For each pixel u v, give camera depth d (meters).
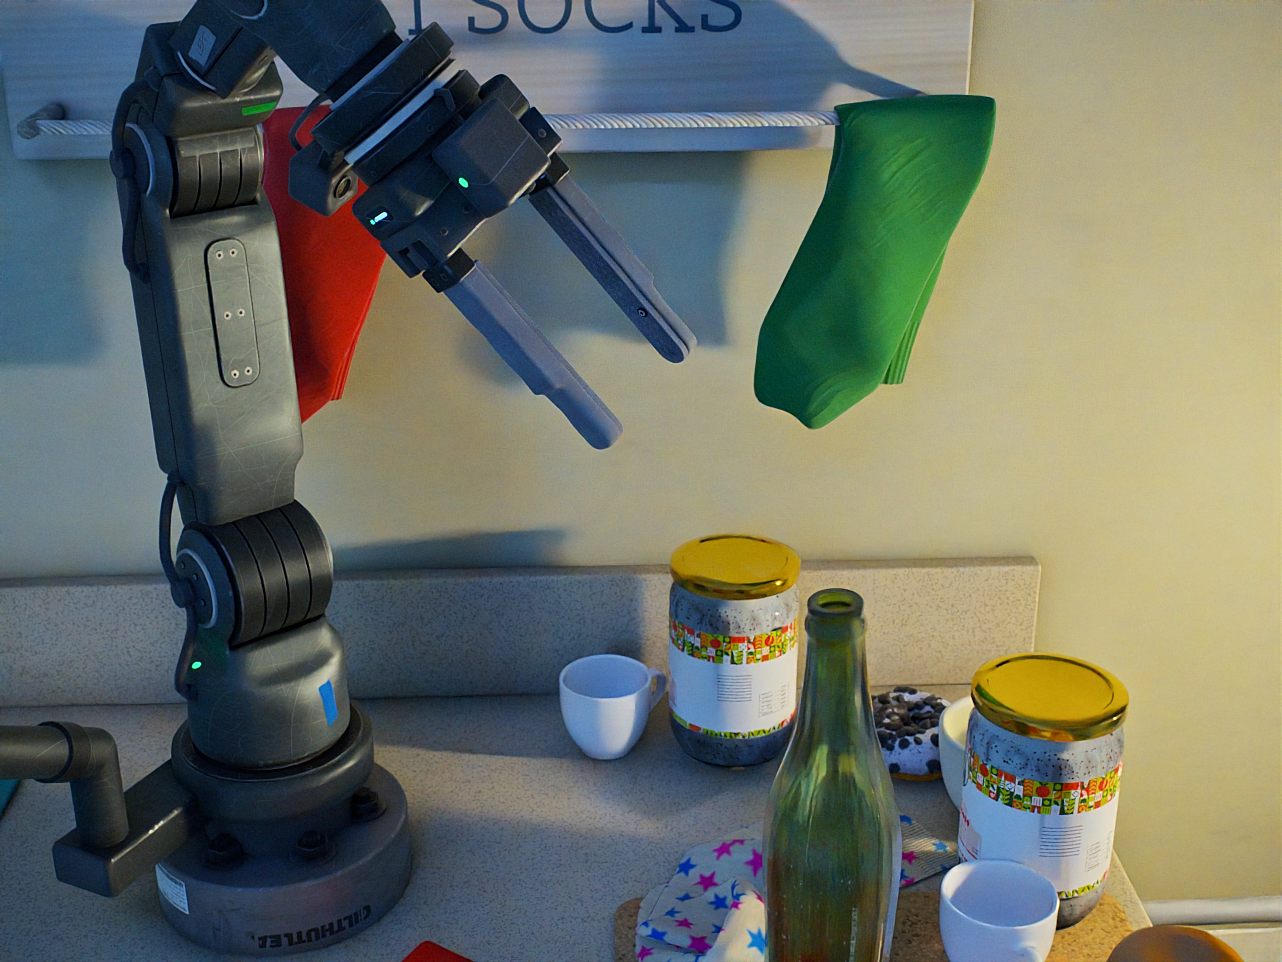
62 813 1.058
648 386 1.127
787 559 1.077
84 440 1.125
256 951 0.924
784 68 1.033
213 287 0.842
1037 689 0.915
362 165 0.678
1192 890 1.307
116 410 1.118
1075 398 1.143
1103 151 1.077
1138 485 1.170
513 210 1.076
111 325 1.095
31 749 0.798
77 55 1.012
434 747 1.129
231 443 0.868
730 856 0.978
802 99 1.040
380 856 0.944
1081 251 1.102
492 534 1.164
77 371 1.106
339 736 0.938
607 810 1.058
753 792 1.077
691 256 1.093
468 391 1.123
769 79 1.035
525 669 1.184
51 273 1.080
